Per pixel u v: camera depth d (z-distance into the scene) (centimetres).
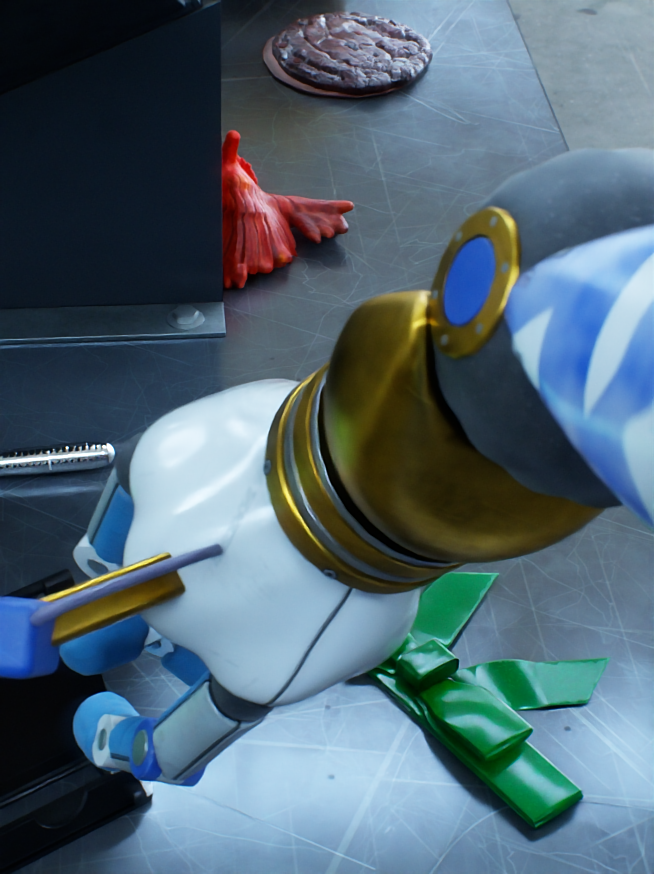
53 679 64.9
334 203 95.6
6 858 62.5
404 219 98.3
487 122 107.2
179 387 85.6
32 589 64.3
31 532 77.1
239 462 44.2
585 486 34.8
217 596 44.3
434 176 102.0
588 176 34.3
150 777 50.6
